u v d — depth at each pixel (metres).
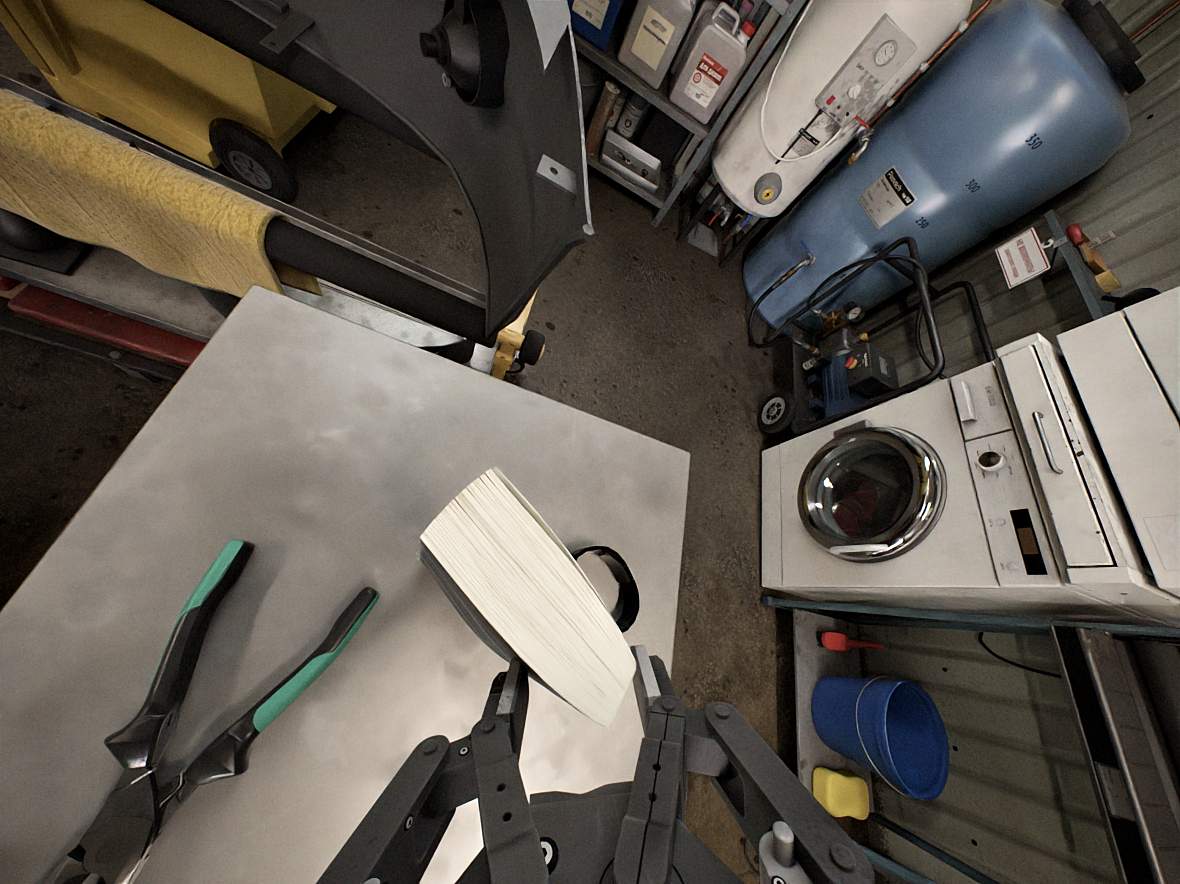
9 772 0.192
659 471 0.420
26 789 0.193
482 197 0.591
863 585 1.139
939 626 1.221
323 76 0.586
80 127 0.418
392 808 0.108
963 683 1.259
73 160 0.415
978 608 1.127
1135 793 0.674
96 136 0.421
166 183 0.437
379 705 0.260
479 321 0.558
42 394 0.837
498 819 0.098
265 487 0.271
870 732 1.092
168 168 0.442
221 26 0.549
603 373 1.506
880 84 1.249
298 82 0.596
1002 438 0.948
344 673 0.258
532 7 0.301
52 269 0.675
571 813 0.104
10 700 0.199
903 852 1.259
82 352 0.818
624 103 1.827
